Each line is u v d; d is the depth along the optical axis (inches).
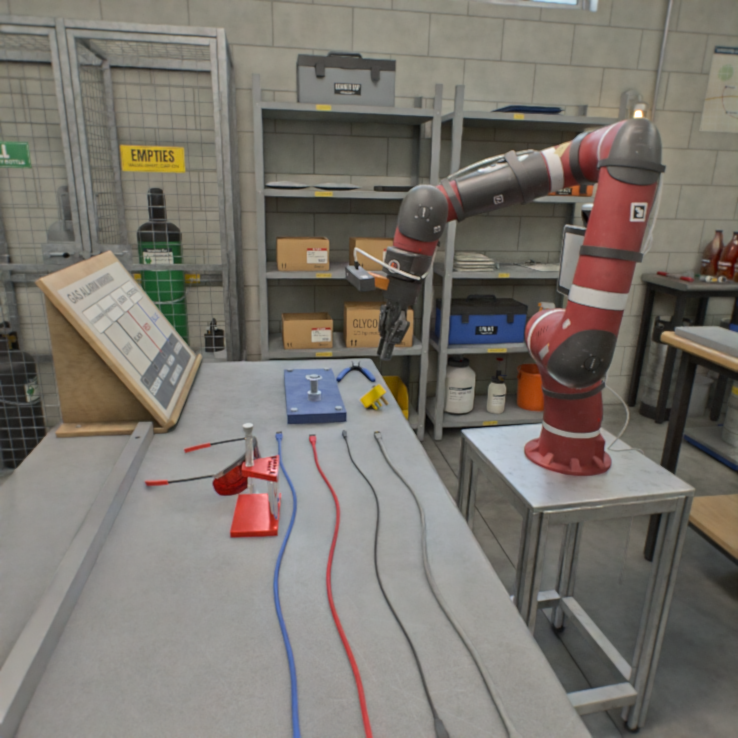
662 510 51.43
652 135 40.41
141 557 28.91
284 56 116.22
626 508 50.40
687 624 75.33
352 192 109.72
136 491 35.08
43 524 31.49
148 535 30.73
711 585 83.00
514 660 23.11
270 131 119.97
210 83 115.53
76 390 42.95
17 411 107.58
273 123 119.61
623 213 41.13
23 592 26.26
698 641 72.50
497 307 124.84
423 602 26.24
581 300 43.45
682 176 137.58
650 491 50.83
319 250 114.27
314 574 27.96
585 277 43.07
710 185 139.43
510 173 47.14
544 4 125.19
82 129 91.52
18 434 108.76
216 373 57.38
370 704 20.99
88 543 27.95
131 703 20.79
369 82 107.23
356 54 109.42
